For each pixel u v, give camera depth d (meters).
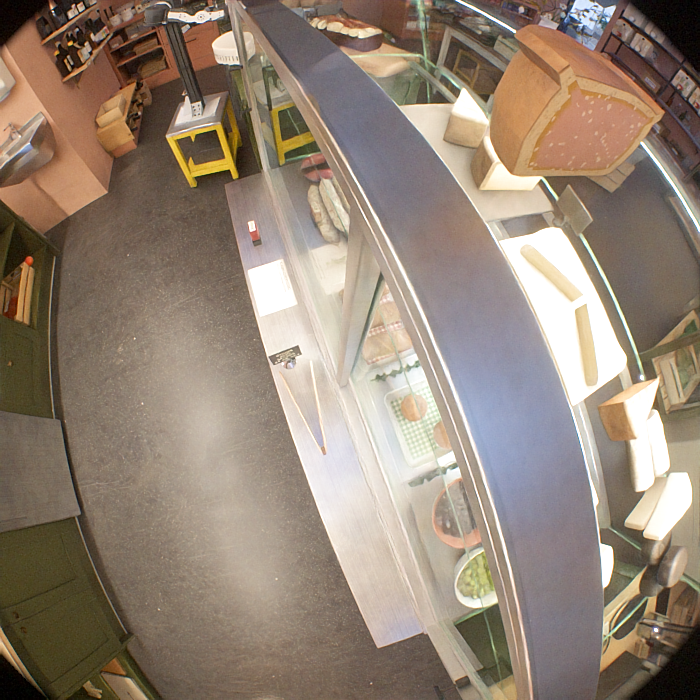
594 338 0.353
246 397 1.385
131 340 1.440
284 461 1.319
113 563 1.126
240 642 1.058
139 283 1.523
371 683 0.997
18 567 0.580
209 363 1.420
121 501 1.226
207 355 1.430
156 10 0.536
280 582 1.169
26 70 0.534
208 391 1.387
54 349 1.414
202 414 1.359
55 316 1.468
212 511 1.247
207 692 0.920
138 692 0.765
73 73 0.919
